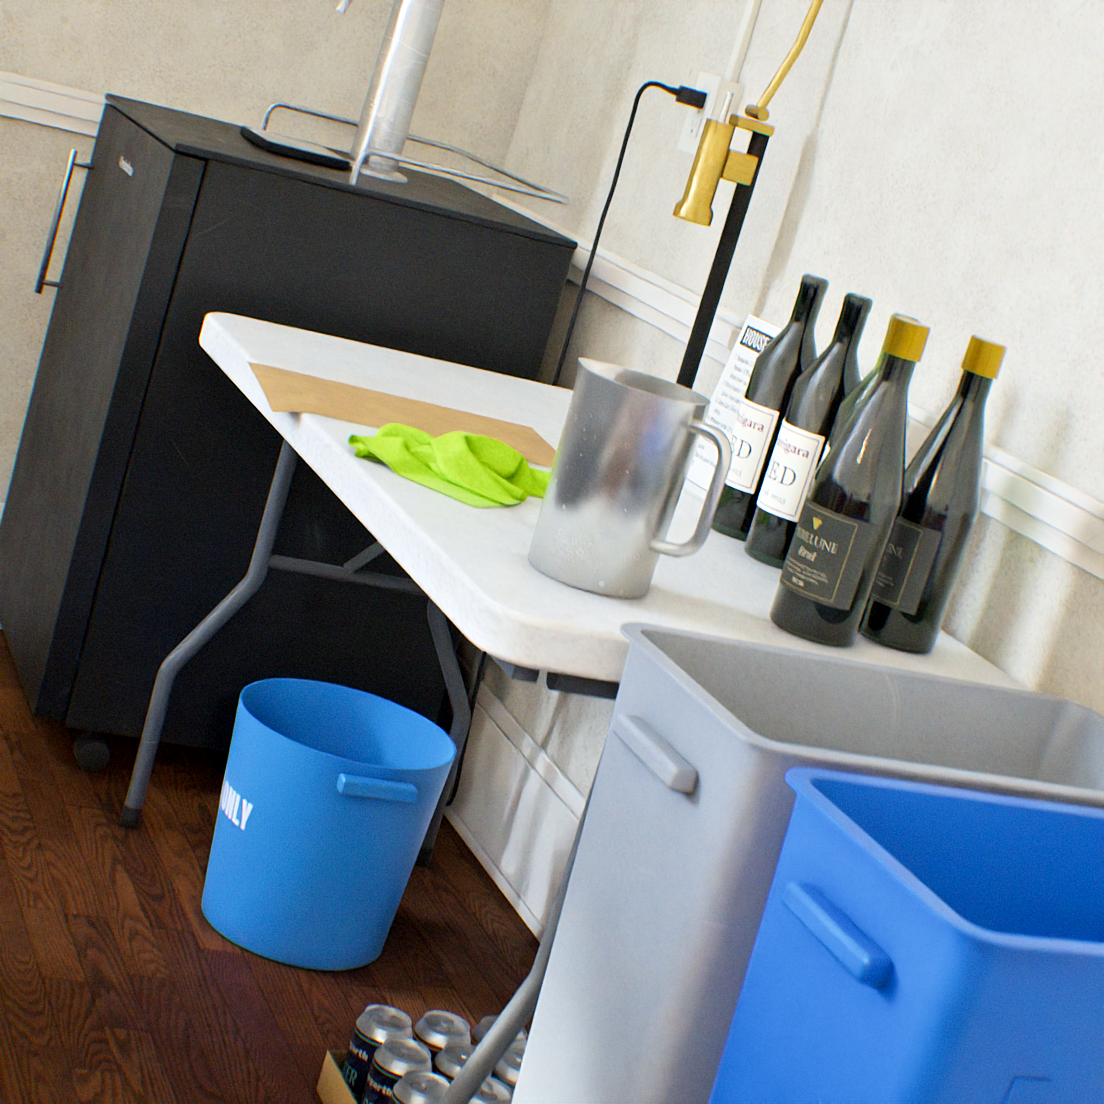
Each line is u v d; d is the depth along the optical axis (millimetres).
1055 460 2219
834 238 2701
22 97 3406
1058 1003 1361
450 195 3328
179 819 3116
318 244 3024
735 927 1642
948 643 2199
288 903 2730
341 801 2688
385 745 2949
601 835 1800
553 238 3141
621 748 1788
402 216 3054
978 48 2473
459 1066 2355
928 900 1350
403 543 2038
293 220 3000
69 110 3440
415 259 3081
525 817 3189
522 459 2340
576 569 1959
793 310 2764
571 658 1844
